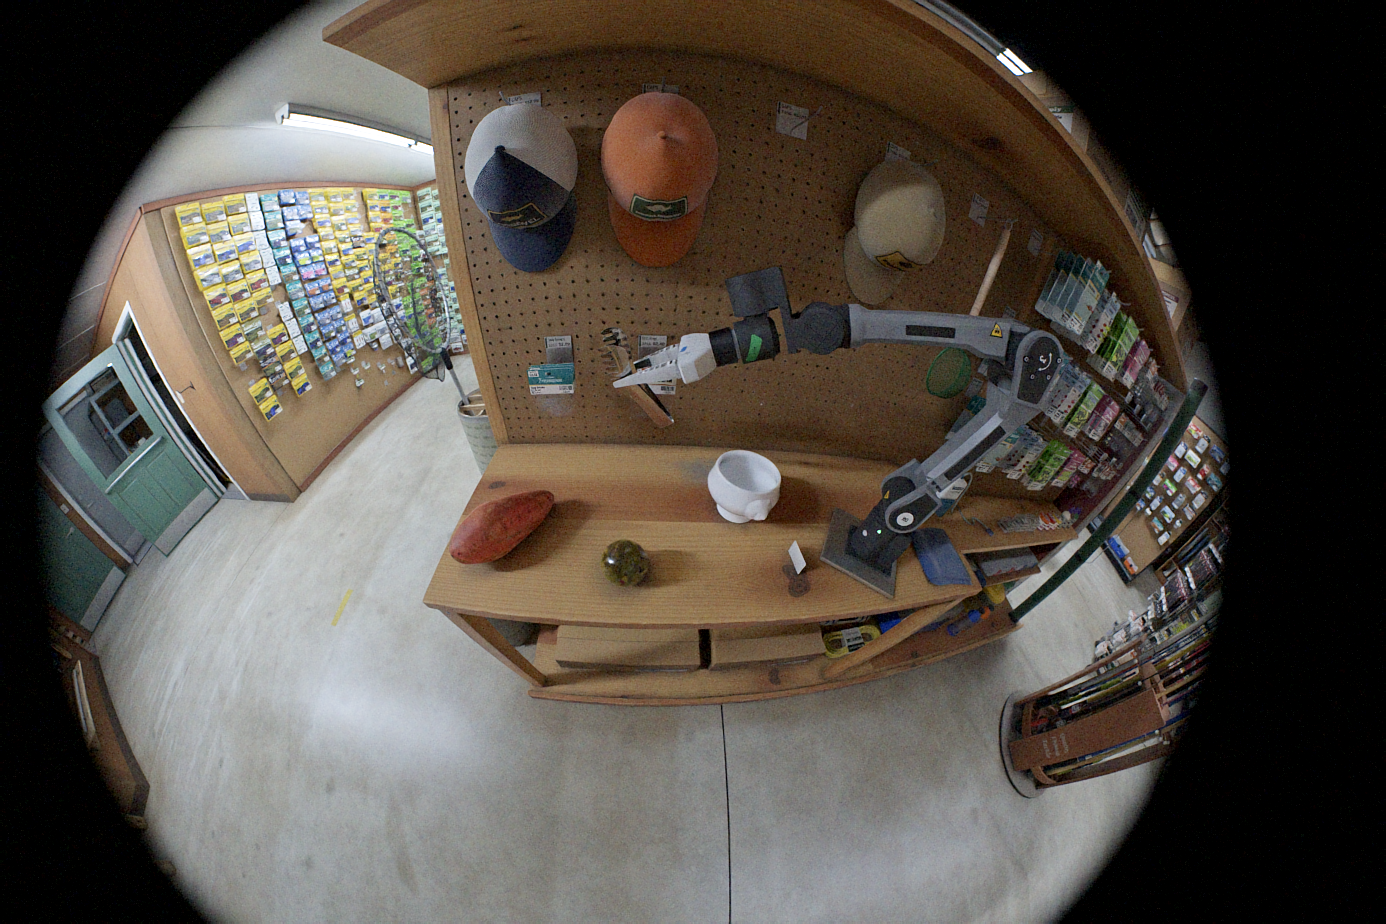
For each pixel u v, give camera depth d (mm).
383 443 2159
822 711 890
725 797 716
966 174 172
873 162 228
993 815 369
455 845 549
